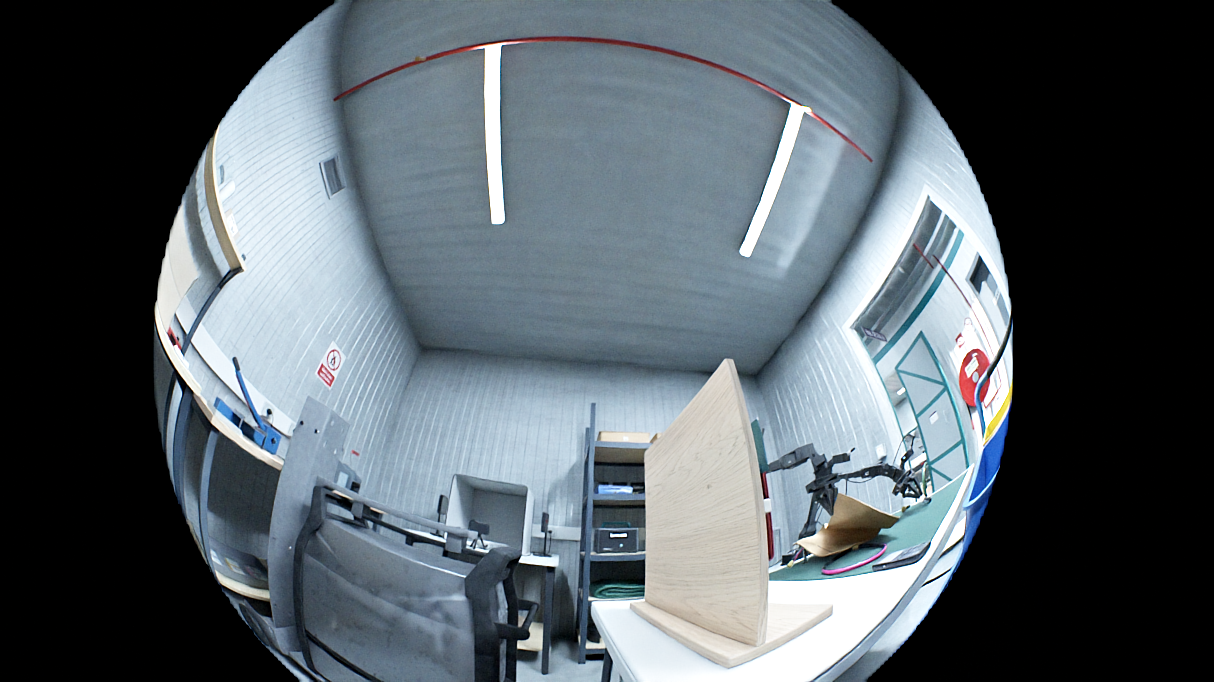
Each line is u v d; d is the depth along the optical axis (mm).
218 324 422
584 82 997
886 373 2148
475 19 577
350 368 1680
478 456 2280
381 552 421
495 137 1212
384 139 1123
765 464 300
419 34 559
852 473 614
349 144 1057
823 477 488
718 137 1172
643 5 534
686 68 850
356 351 1750
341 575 326
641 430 2571
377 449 2012
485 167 1426
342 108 790
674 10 529
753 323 2396
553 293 2282
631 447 1888
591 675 762
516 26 668
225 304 461
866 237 1260
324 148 844
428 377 2712
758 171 1286
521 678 668
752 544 214
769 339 2554
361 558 387
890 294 1924
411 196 1525
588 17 638
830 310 1825
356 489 1205
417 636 290
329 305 1374
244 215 443
